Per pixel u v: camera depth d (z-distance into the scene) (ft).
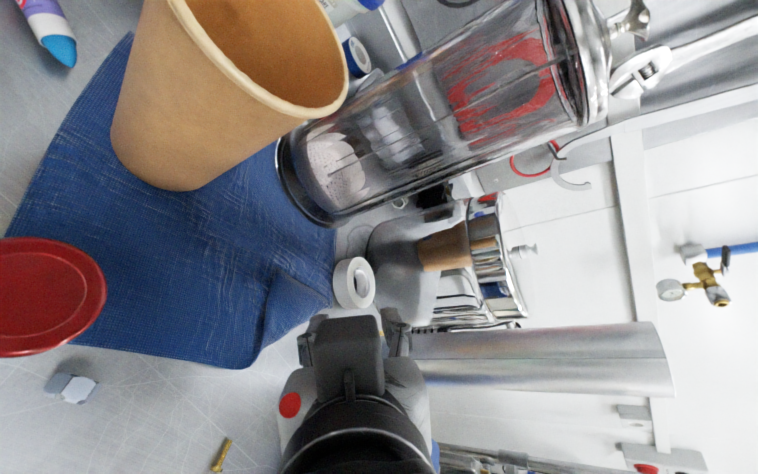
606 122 1.601
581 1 0.563
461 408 5.012
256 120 0.456
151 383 0.605
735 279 2.087
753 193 1.695
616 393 0.561
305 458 0.263
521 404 4.313
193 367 0.671
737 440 3.476
